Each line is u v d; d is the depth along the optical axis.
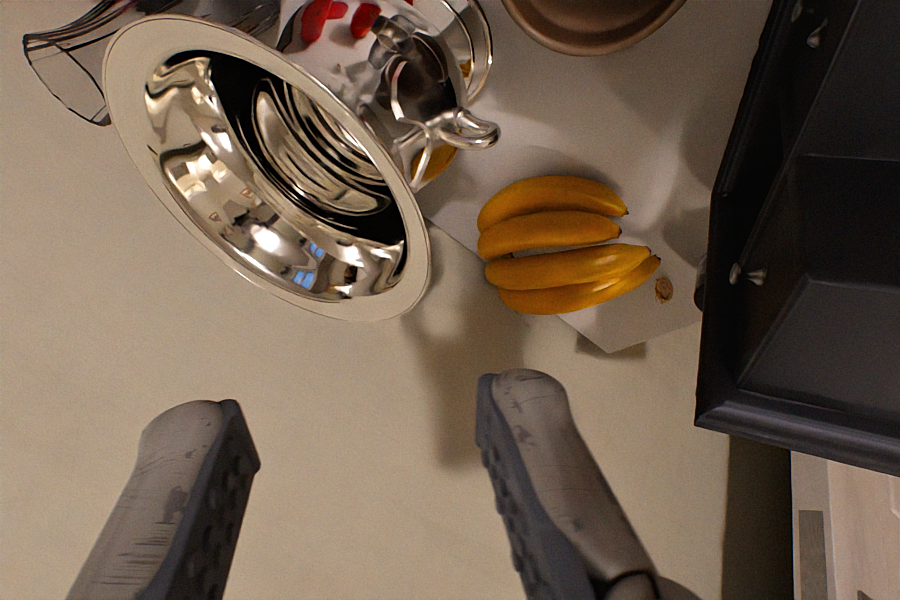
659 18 0.236
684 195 0.411
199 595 0.052
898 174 0.220
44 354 0.366
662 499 0.609
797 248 0.213
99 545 0.051
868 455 0.234
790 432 0.246
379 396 0.483
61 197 0.413
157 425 0.064
